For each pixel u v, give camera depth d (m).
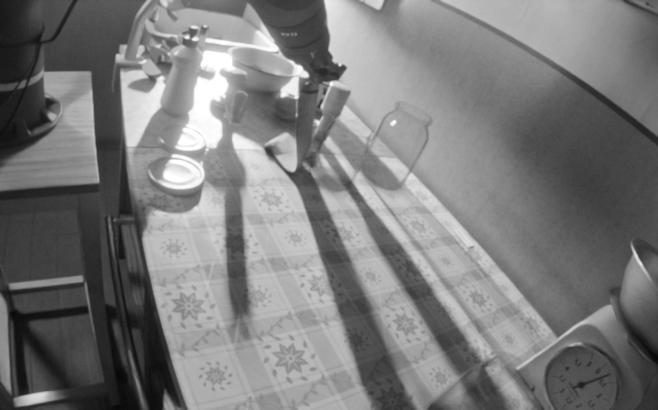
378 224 0.676
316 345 0.432
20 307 1.007
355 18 1.075
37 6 0.396
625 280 0.388
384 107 1.000
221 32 1.592
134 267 1.094
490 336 0.548
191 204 0.539
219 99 0.801
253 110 0.854
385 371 0.435
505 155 0.720
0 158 0.432
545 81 0.630
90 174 0.491
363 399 0.394
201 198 0.557
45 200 0.448
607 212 0.549
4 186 0.401
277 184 0.658
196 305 0.413
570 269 0.611
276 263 0.513
